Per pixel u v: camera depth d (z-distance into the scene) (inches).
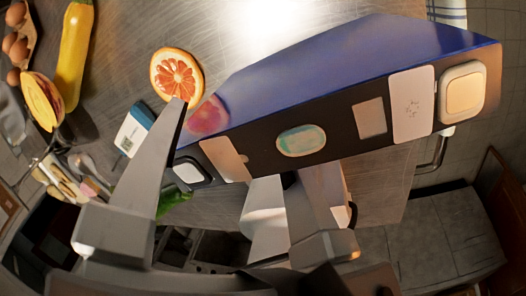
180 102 3.10
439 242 38.29
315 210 2.71
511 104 30.18
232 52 6.77
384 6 4.81
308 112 2.24
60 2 5.68
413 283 33.84
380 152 8.29
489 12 21.06
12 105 9.72
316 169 7.99
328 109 2.16
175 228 88.24
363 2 4.91
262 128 2.50
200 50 6.89
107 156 13.30
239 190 12.01
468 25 25.20
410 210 50.19
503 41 22.89
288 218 3.11
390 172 8.91
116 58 7.59
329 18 5.47
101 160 14.05
